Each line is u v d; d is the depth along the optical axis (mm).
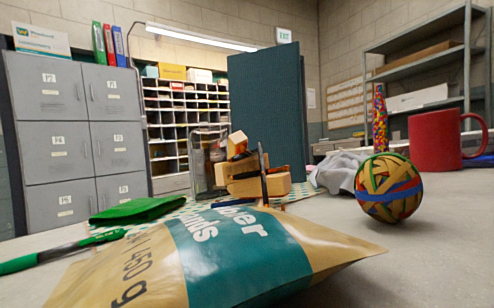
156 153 7071
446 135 544
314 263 142
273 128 608
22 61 2074
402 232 251
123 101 2428
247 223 159
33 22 2379
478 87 3062
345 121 4305
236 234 148
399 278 175
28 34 2137
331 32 4436
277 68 600
